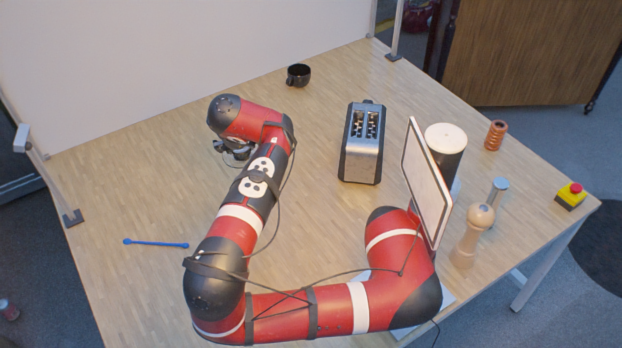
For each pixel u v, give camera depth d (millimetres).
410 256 977
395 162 1715
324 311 898
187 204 1587
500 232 1501
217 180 1660
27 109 1589
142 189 1634
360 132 1716
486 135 1811
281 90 2009
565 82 2947
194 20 1730
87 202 1596
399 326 935
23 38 1439
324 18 2073
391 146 1772
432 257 1175
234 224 815
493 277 1391
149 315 1315
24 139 1248
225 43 1870
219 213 848
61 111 1664
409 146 1041
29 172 2583
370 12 2206
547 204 1577
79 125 1739
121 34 1609
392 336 1271
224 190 1629
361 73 2089
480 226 1249
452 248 1431
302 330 894
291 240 1486
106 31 1573
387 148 1765
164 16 1655
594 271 2326
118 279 1393
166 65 1785
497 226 1517
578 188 1521
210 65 1897
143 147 1777
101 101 1728
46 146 1717
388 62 2146
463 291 1360
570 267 2345
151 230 1515
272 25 1941
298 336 899
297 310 898
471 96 3009
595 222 2531
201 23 1754
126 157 1741
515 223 1525
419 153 980
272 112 1035
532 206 1572
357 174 1592
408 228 1029
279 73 2093
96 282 1387
